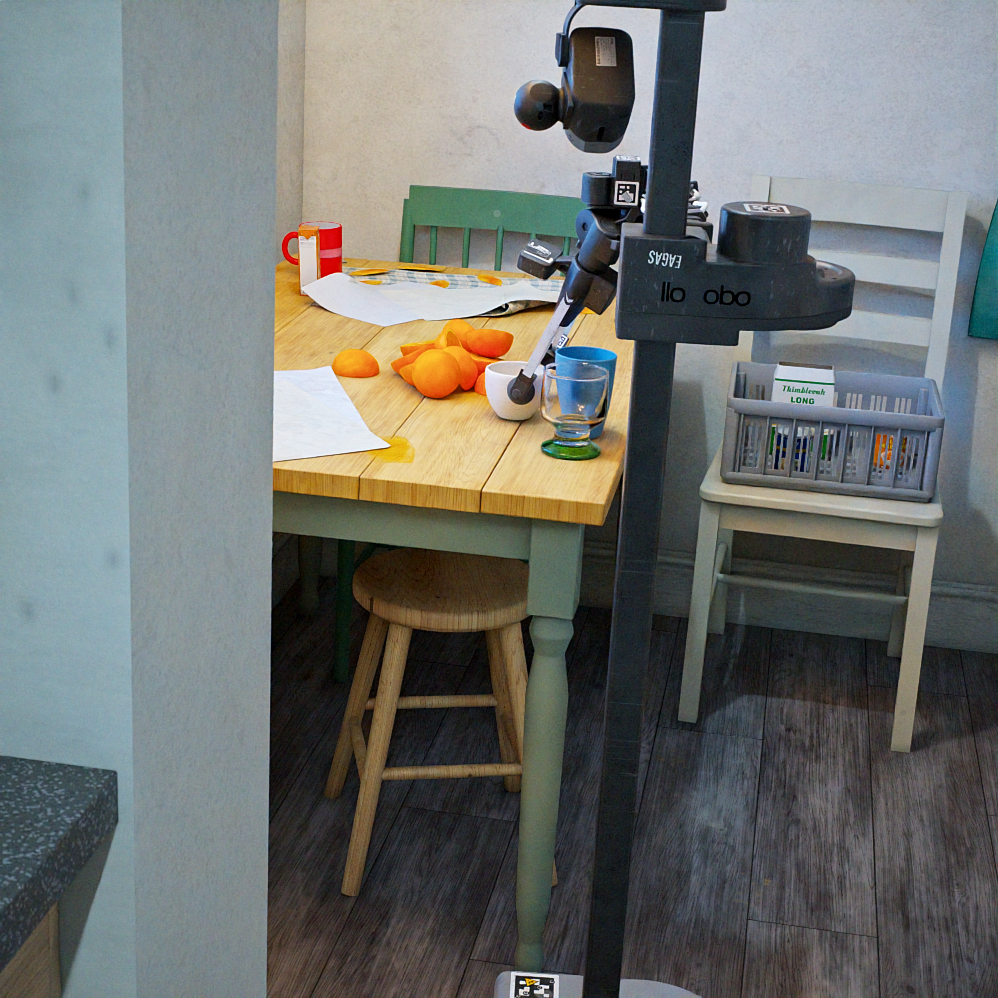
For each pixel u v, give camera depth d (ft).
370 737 8.790
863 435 11.260
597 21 11.404
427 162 11.880
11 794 3.626
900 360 11.741
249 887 4.751
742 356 11.566
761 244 5.339
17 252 3.422
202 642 4.118
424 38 11.629
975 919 8.988
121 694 3.688
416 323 10.012
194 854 4.232
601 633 12.183
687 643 10.804
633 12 11.347
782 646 12.135
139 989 3.936
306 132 11.960
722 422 12.083
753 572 12.319
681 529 12.372
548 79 11.572
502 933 8.643
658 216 5.353
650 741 10.676
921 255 11.506
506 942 8.572
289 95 11.544
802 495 10.469
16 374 3.503
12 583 3.651
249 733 4.591
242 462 4.277
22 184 3.378
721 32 11.291
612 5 5.112
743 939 8.705
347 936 8.549
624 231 5.393
